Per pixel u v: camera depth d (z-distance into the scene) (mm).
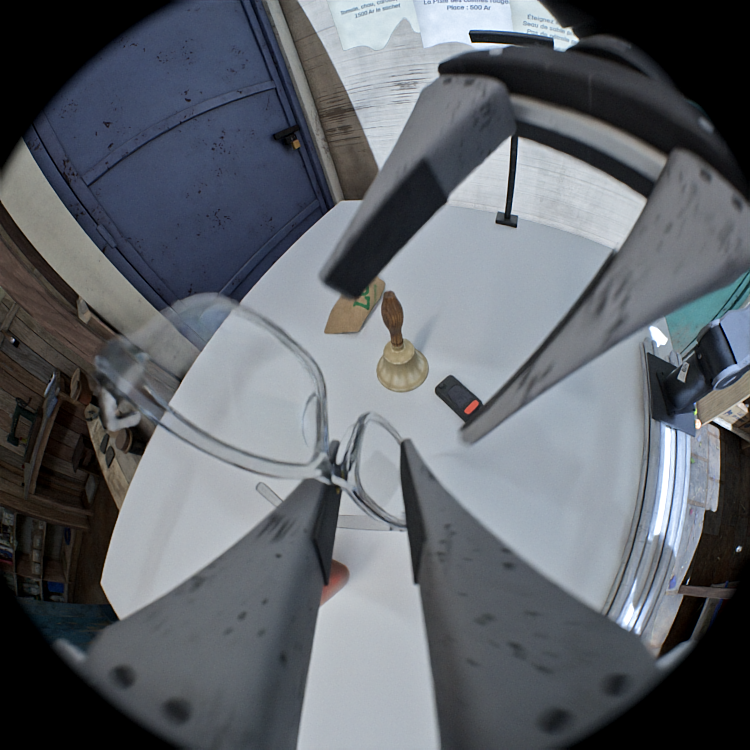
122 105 186
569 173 573
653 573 137
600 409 295
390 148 830
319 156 911
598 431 282
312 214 1089
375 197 70
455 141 62
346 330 449
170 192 494
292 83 572
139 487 385
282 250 1020
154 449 425
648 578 140
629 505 215
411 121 65
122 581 270
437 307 449
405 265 523
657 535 170
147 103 247
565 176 593
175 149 426
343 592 257
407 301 469
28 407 768
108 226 366
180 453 407
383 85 567
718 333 121
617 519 213
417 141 63
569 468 272
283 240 1002
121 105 184
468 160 71
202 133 465
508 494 280
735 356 92
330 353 445
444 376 381
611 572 178
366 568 270
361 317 443
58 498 941
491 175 760
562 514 246
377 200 70
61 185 174
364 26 325
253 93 498
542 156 581
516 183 735
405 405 371
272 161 759
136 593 257
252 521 324
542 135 62
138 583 271
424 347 413
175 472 388
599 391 308
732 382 105
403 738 101
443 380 363
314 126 772
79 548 967
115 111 182
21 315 617
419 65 450
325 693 167
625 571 162
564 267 443
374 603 243
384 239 81
